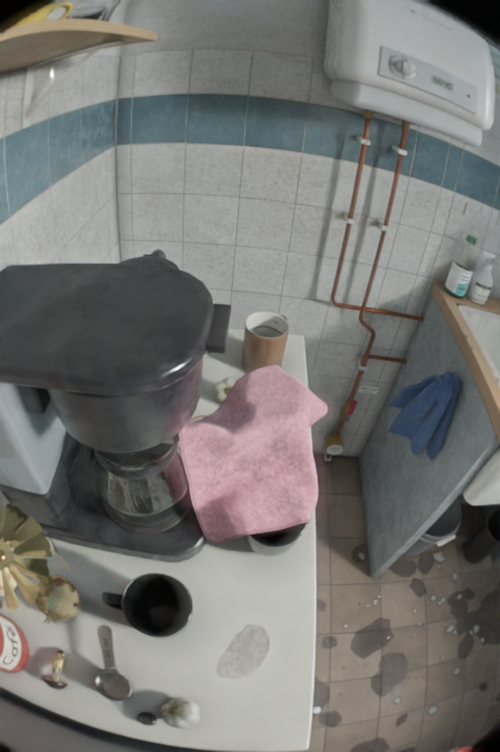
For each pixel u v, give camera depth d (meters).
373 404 1.498
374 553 1.343
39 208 0.592
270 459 0.495
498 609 1.167
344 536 1.460
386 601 1.259
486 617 1.151
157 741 0.299
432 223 0.971
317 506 1.552
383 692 0.979
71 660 0.368
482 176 0.823
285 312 1.240
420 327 1.194
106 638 0.380
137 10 0.538
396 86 0.491
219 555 0.508
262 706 0.355
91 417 0.302
